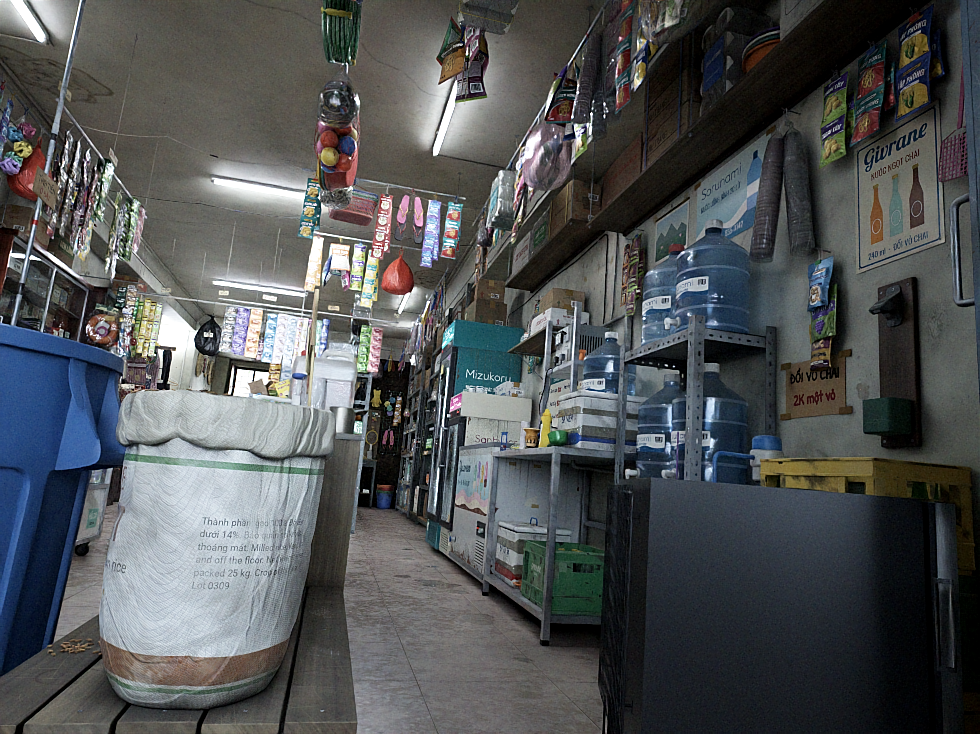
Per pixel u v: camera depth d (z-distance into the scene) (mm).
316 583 1835
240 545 901
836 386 2017
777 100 2400
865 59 1991
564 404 2949
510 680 2096
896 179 1887
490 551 3607
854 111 2011
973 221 916
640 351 2728
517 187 4140
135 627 862
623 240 3776
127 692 861
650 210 3422
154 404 910
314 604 1592
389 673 2064
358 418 7310
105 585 915
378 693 1871
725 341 2277
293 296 9068
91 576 3205
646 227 3495
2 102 4279
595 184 4168
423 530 7329
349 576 3833
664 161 2909
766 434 2257
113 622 887
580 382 4167
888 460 1494
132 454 948
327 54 2505
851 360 1974
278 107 4255
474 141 4480
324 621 1428
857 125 1966
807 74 2241
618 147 3849
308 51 3652
